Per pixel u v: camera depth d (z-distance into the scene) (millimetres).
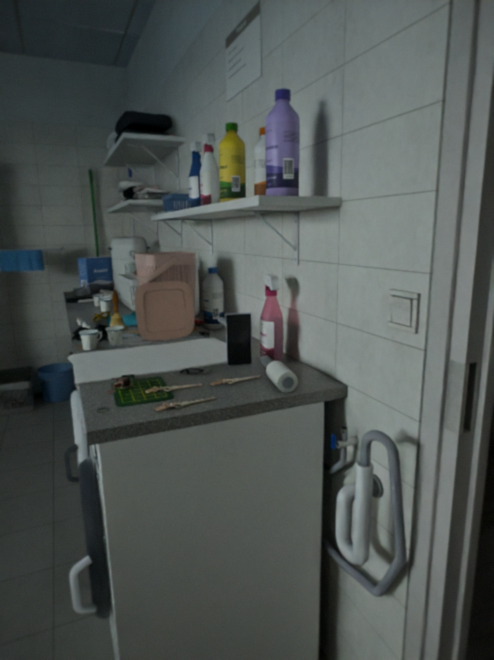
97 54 3203
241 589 1101
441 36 758
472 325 777
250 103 1472
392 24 859
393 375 954
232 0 1523
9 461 2564
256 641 1153
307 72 1144
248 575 1101
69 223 3518
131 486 932
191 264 1629
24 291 3484
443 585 890
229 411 991
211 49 1749
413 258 868
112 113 3497
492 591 1597
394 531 923
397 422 957
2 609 1551
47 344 3625
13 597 1601
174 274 1606
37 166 3356
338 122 1045
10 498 2203
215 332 1723
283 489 1093
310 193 1187
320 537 1172
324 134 1102
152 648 1030
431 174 807
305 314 1274
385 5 871
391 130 889
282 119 1022
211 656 1104
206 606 1068
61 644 1415
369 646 1139
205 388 1107
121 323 1784
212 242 1957
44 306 3562
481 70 705
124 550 954
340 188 1063
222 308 1773
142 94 3034
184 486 982
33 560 1782
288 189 1057
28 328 3546
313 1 1090
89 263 2830
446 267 791
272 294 1274
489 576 1666
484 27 693
